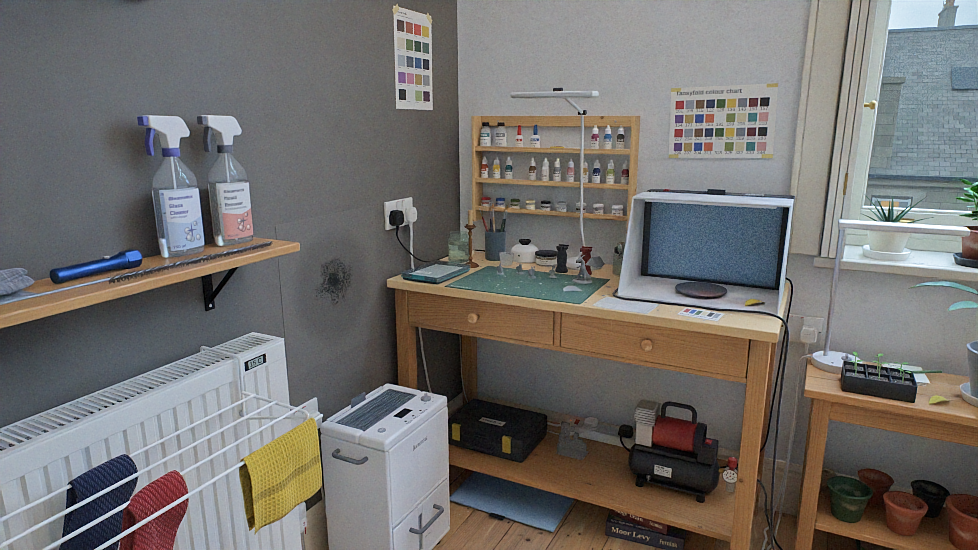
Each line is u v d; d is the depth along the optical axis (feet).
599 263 6.261
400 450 5.382
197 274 3.916
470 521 6.659
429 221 7.256
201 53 4.410
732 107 6.207
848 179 5.772
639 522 6.336
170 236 4.096
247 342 4.714
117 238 4.018
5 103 3.395
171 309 4.415
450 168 7.544
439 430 5.947
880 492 5.917
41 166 3.583
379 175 6.339
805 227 6.104
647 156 6.685
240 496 4.600
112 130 3.917
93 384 3.982
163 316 4.365
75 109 3.712
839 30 5.642
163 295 4.348
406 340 6.624
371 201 6.270
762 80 6.047
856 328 6.140
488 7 7.125
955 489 6.055
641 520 6.318
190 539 4.244
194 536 4.255
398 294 6.542
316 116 5.468
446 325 6.364
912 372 5.419
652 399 7.246
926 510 5.453
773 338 4.902
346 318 6.113
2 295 3.276
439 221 7.450
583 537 6.406
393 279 6.485
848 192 5.794
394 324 6.852
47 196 3.628
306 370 5.691
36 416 3.571
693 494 6.271
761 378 5.072
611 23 6.561
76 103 3.714
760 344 5.019
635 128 6.501
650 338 5.428
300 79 5.258
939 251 6.298
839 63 5.695
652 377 7.189
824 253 5.991
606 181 6.942
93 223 3.875
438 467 6.006
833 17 5.642
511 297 5.871
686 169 6.535
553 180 7.082
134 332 4.188
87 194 3.825
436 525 6.094
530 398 7.982
